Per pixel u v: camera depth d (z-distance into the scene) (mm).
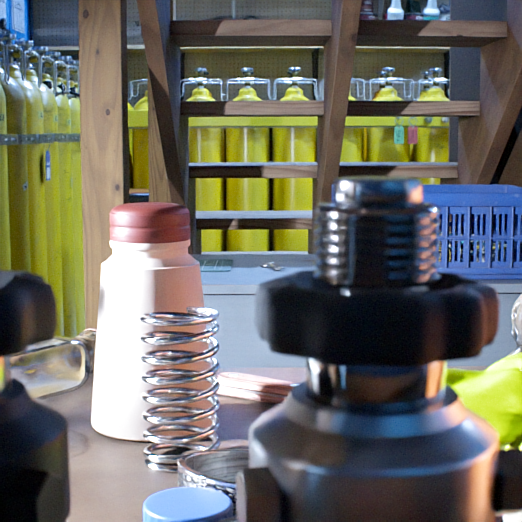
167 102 2184
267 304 159
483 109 2420
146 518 312
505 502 162
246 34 2179
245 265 2046
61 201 3738
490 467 158
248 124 4989
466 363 1815
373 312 148
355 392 158
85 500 369
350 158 5057
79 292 4051
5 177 2805
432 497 150
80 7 1931
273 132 5126
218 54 5533
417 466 149
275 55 5532
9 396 167
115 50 1942
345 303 149
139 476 396
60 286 3592
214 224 3056
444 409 159
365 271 156
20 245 3035
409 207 157
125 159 2006
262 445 162
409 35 2178
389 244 156
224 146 5431
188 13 5502
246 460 381
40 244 3294
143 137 5051
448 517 152
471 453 155
